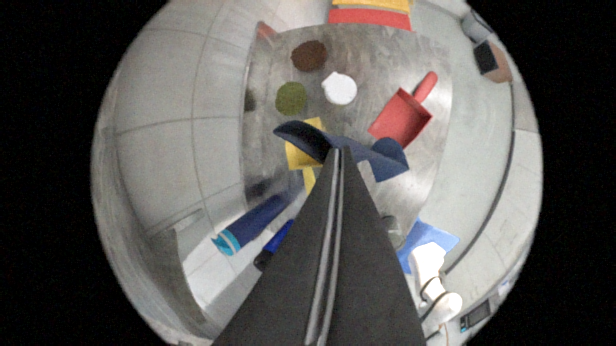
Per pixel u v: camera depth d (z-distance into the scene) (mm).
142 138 92
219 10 89
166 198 162
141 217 96
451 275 857
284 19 272
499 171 520
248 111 323
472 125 629
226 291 336
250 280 501
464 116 652
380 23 318
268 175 449
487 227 591
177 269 103
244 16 156
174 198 183
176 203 188
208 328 55
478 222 757
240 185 387
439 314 125
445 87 182
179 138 175
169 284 69
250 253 488
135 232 52
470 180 763
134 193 84
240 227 291
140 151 93
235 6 111
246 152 363
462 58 418
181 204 201
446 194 919
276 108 345
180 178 195
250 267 496
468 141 696
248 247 471
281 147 396
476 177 719
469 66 410
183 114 168
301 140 128
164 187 157
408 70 210
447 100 192
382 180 301
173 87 121
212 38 135
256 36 223
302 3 276
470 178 759
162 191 152
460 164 791
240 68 251
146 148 105
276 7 208
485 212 691
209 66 173
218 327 85
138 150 88
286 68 313
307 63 268
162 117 124
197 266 231
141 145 93
